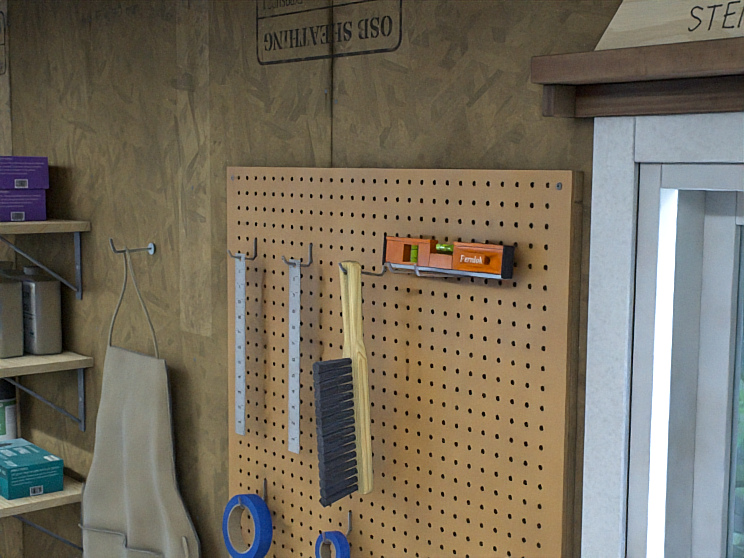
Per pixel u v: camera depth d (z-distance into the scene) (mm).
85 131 2388
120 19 2238
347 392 1616
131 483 2148
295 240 1804
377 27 1652
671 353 1344
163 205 2162
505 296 1462
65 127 2459
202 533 2137
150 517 2136
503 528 1494
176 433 2186
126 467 2155
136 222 2248
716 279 1353
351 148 1718
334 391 1593
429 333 1578
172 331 2170
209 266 2052
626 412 1347
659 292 1317
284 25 1826
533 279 1423
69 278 2498
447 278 1542
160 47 2129
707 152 1235
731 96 1200
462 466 1546
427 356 1584
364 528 1720
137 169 2230
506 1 1458
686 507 1395
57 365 2377
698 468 1391
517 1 1444
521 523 1469
